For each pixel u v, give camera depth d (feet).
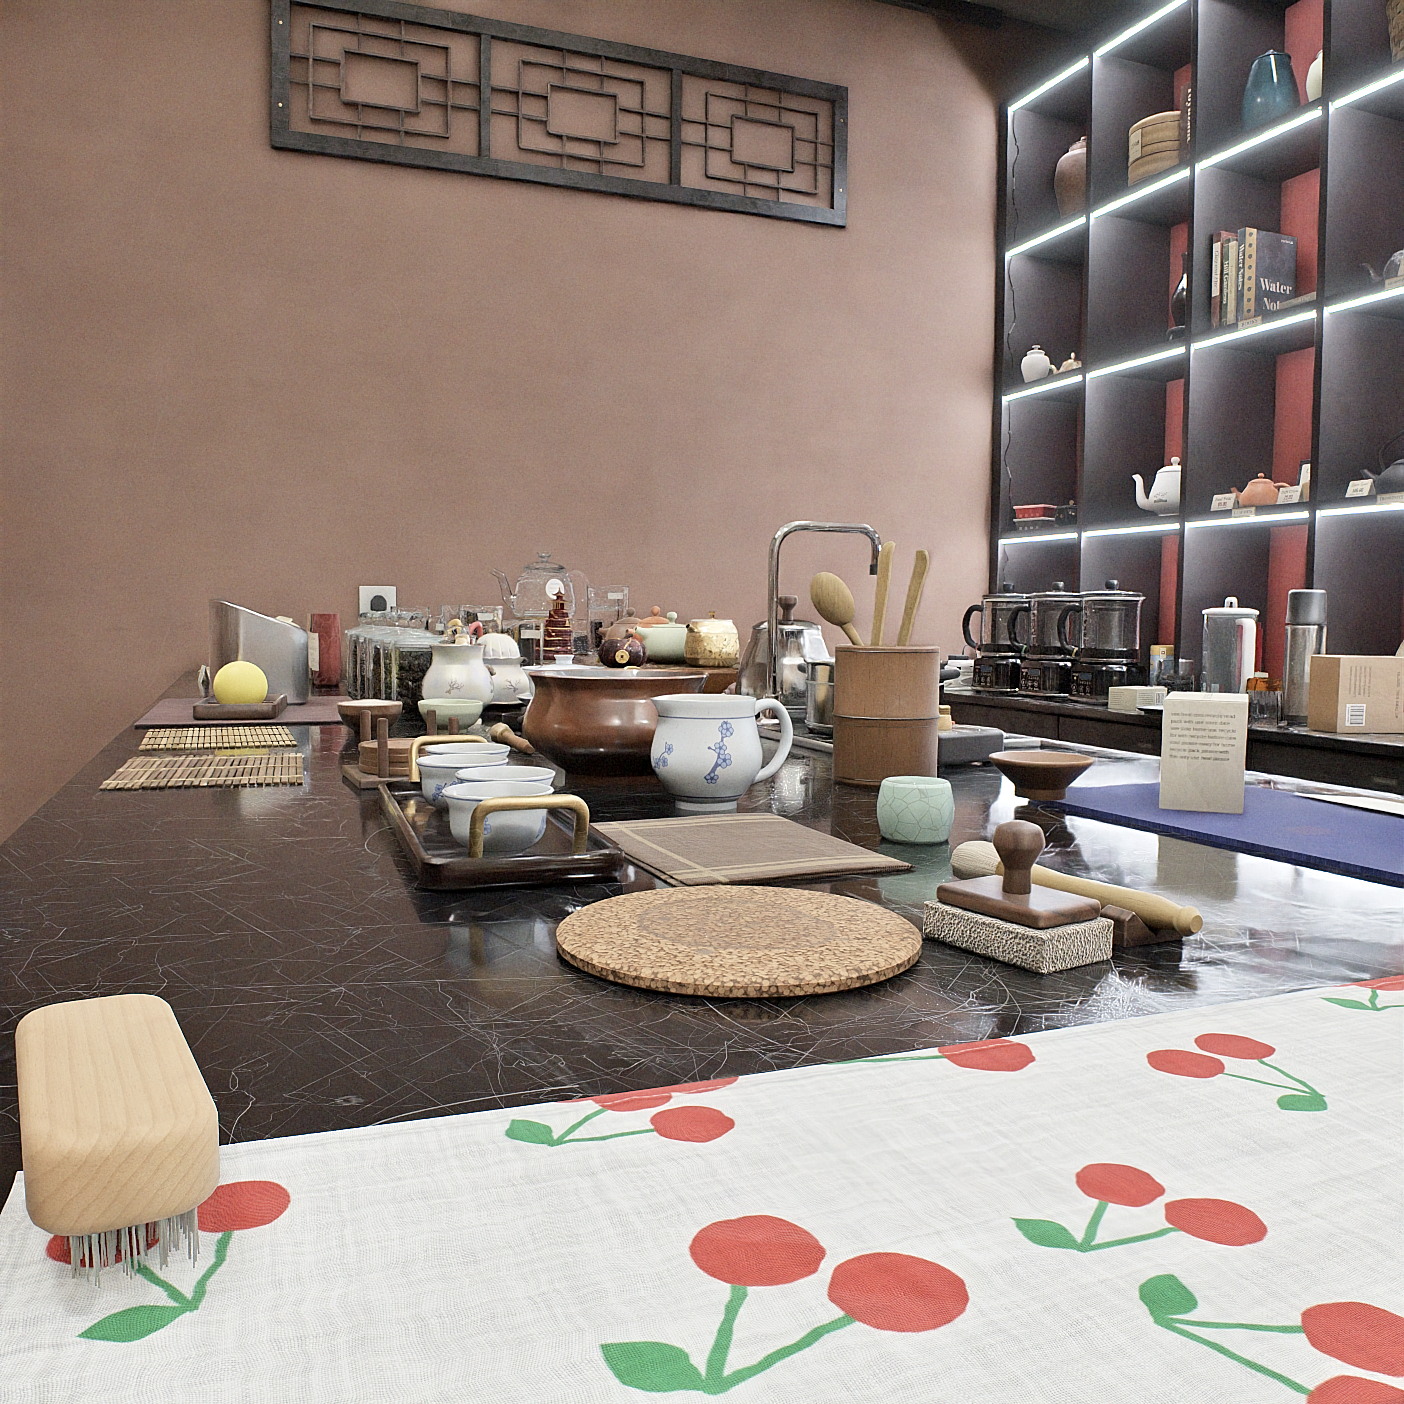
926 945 1.597
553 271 9.715
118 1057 0.847
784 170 10.336
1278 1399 0.650
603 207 9.826
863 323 10.790
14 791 8.554
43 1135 0.719
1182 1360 0.687
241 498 8.975
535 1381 0.666
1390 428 8.116
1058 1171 0.932
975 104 11.047
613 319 9.932
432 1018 1.285
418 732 4.411
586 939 1.514
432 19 9.135
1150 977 1.457
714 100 10.106
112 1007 0.955
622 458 10.055
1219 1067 1.152
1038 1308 0.742
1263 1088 1.099
